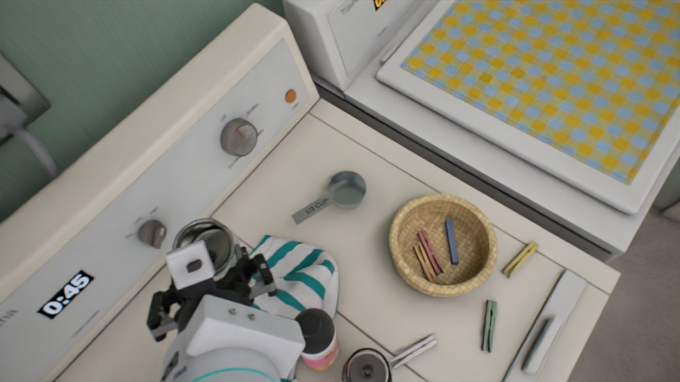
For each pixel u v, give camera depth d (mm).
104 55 743
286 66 850
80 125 775
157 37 806
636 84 908
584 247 850
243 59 783
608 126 870
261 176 873
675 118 874
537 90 909
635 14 981
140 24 766
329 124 921
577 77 920
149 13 769
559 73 925
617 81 912
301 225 828
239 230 827
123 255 737
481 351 730
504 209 832
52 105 718
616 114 880
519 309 756
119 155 707
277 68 836
